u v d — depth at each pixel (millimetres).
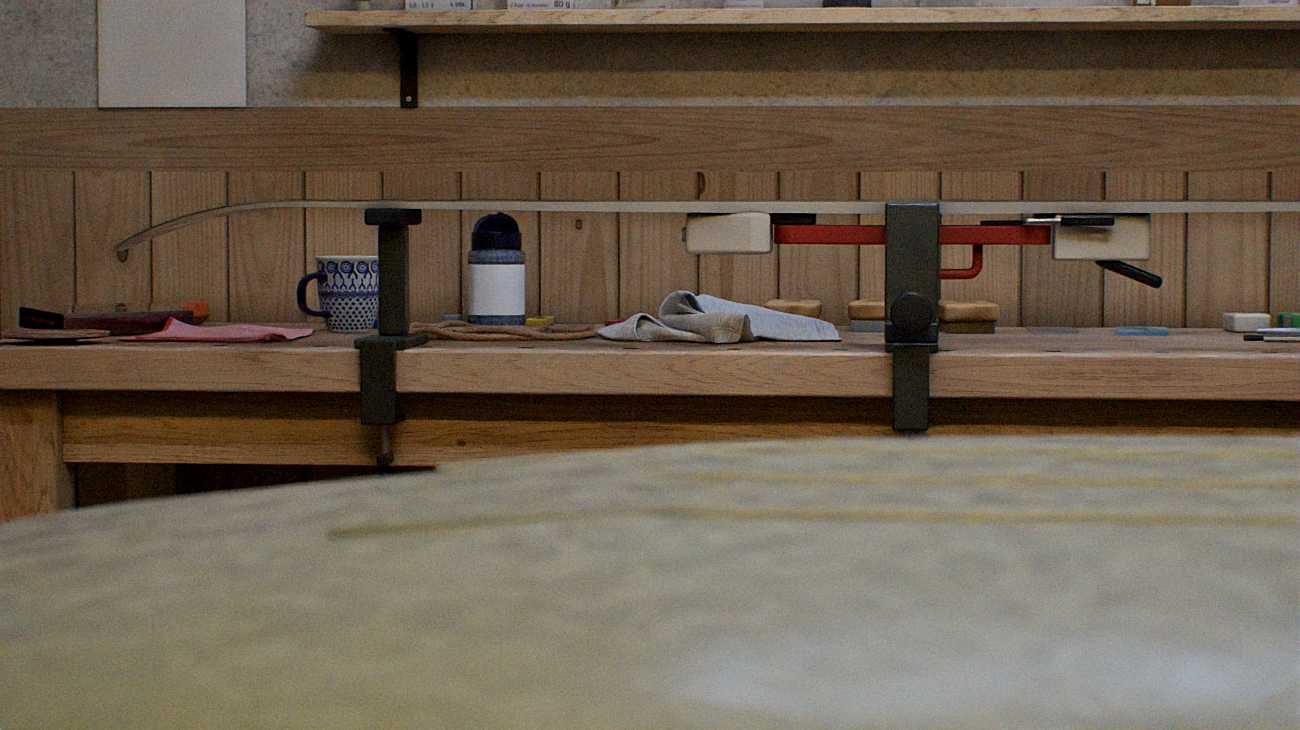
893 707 637
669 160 3523
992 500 857
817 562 739
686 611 707
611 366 2890
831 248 3508
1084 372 2839
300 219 3578
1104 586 705
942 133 3485
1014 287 3487
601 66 3524
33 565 854
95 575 816
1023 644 670
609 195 3534
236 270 3591
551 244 3546
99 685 690
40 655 720
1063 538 759
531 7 3445
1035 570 719
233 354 2932
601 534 789
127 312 3208
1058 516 801
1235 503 849
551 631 700
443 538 809
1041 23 3324
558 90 3532
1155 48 3450
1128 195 3465
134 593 780
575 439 2968
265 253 3586
